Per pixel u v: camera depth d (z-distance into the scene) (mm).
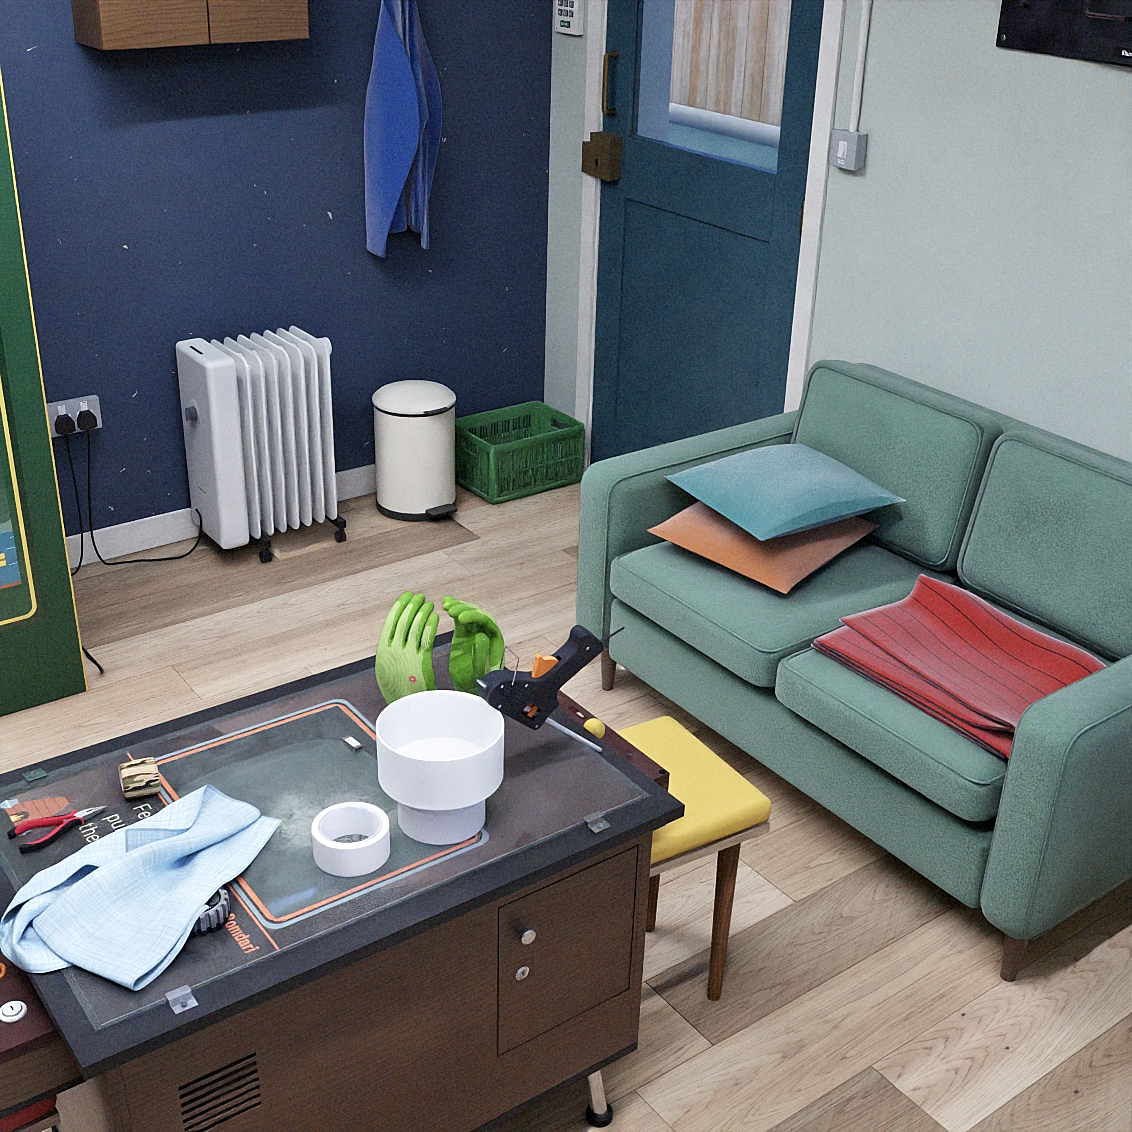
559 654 1925
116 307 3739
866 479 3061
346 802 1869
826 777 2775
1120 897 2795
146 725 3247
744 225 3752
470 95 4130
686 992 2531
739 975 2573
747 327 3859
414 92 3853
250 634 3638
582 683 3470
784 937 2668
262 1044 1702
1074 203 2927
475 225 4315
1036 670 2683
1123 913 2751
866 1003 2517
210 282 3871
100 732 3216
